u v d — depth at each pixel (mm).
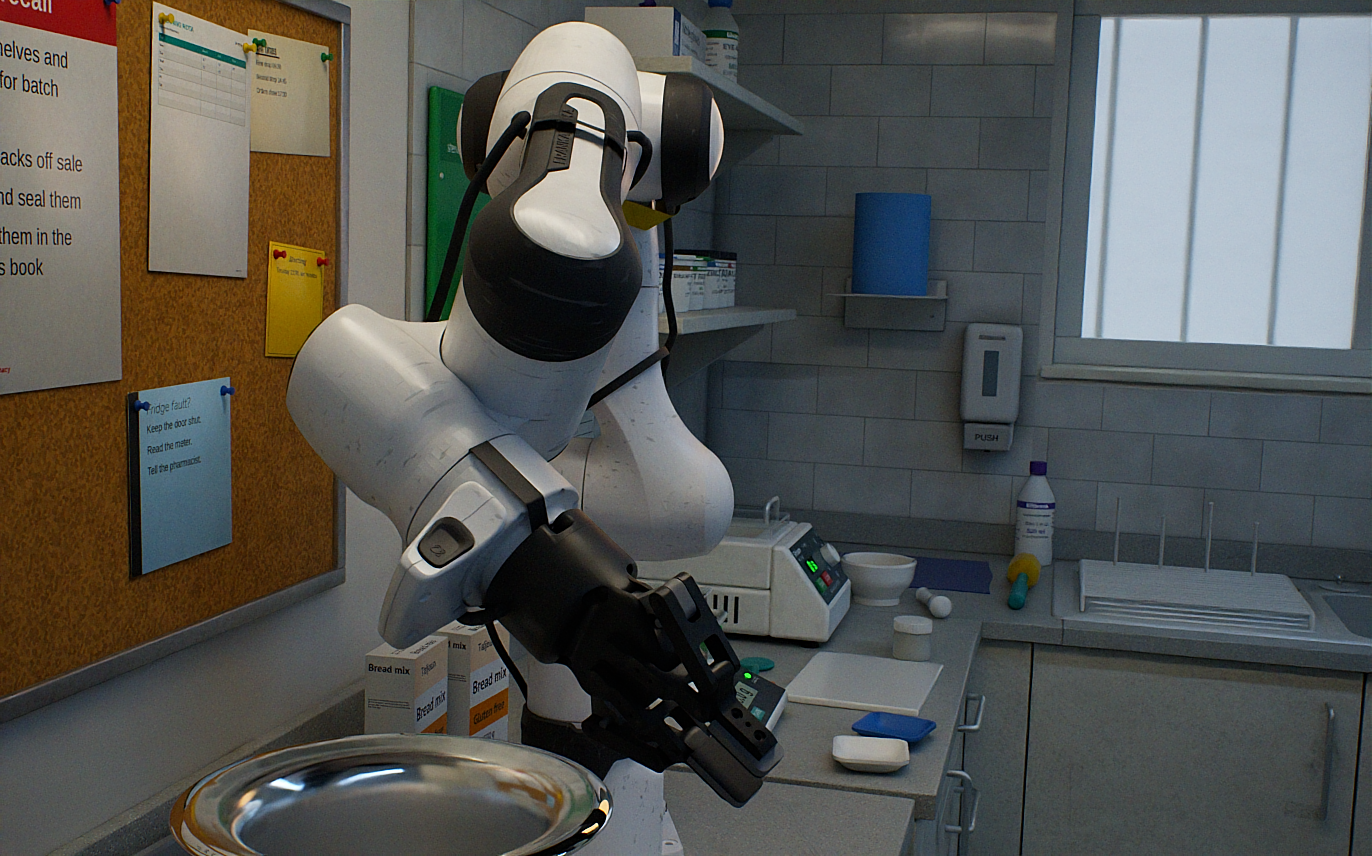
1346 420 2836
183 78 1227
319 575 1502
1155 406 2918
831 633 2216
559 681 1336
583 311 821
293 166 1413
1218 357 3001
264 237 1370
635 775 1363
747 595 2209
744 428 3123
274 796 830
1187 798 2395
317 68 1444
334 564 1537
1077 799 2437
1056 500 2981
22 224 1051
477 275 822
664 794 1569
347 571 1595
